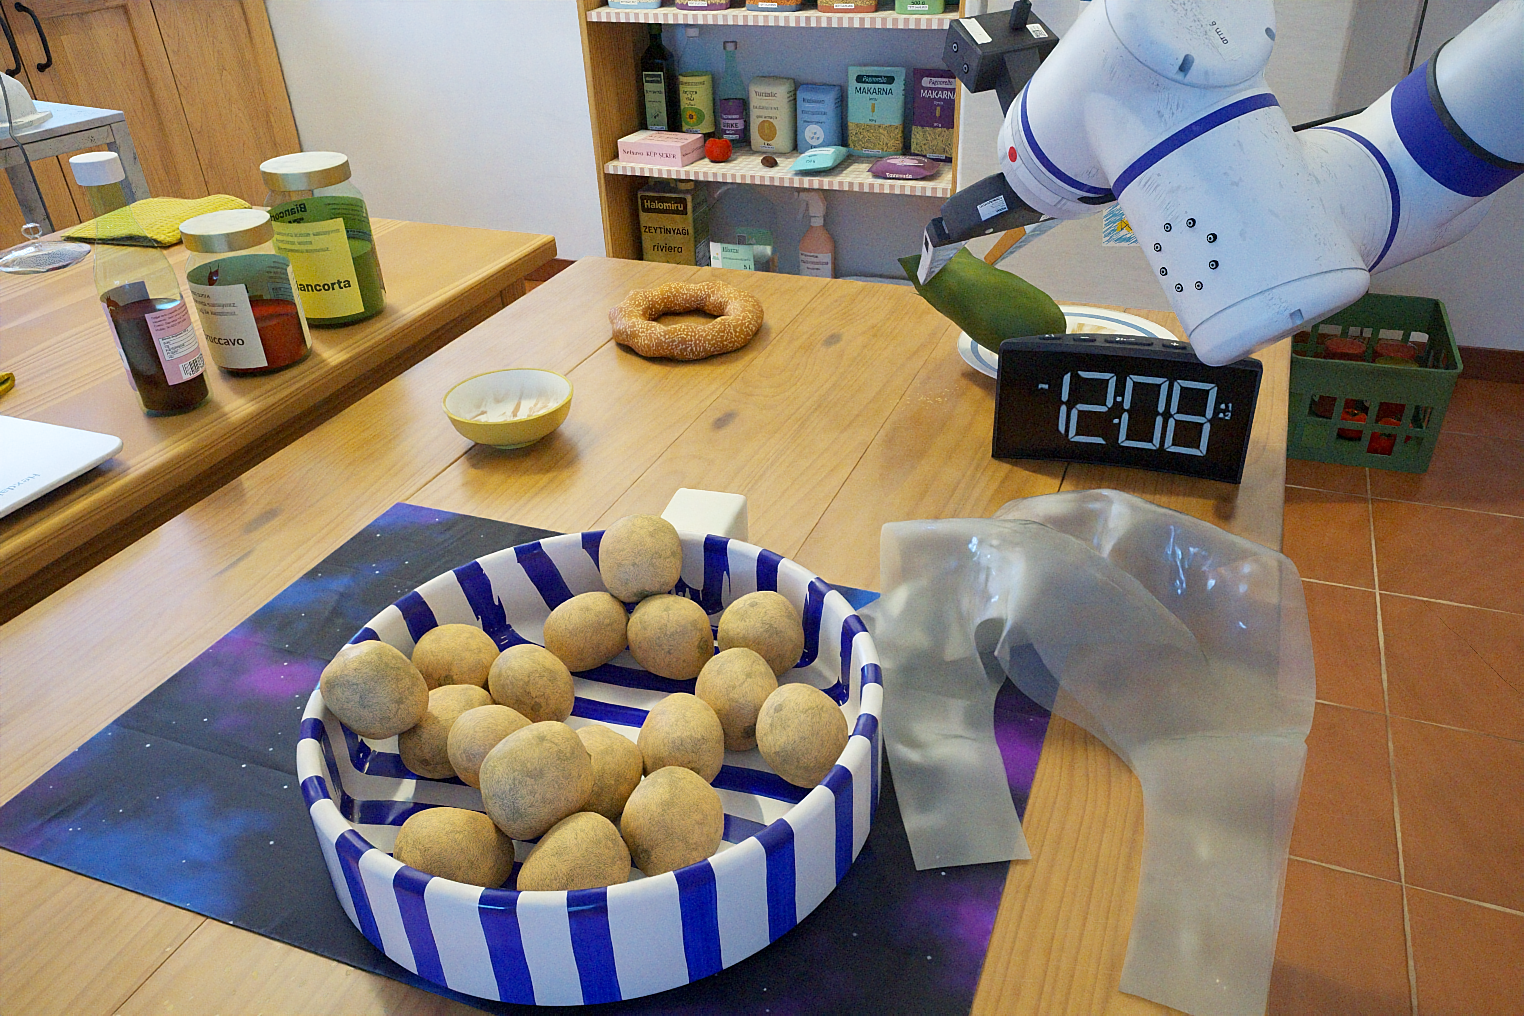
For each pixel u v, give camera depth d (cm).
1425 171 68.3
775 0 251.8
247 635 72.1
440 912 46.3
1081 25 68.9
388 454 92.5
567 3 300.4
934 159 272.2
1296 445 235.1
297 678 68.2
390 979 50.4
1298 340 273.8
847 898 52.9
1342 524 214.9
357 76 334.7
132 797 60.4
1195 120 65.3
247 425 95.2
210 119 321.7
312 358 104.7
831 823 50.4
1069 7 191.6
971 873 53.9
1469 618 189.6
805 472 87.4
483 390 96.3
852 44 276.7
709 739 55.1
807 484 85.9
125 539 90.0
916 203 289.9
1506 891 143.4
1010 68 81.7
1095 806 57.4
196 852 57.0
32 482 82.5
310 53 336.8
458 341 112.2
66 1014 49.7
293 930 52.7
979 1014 47.8
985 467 87.1
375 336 108.7
